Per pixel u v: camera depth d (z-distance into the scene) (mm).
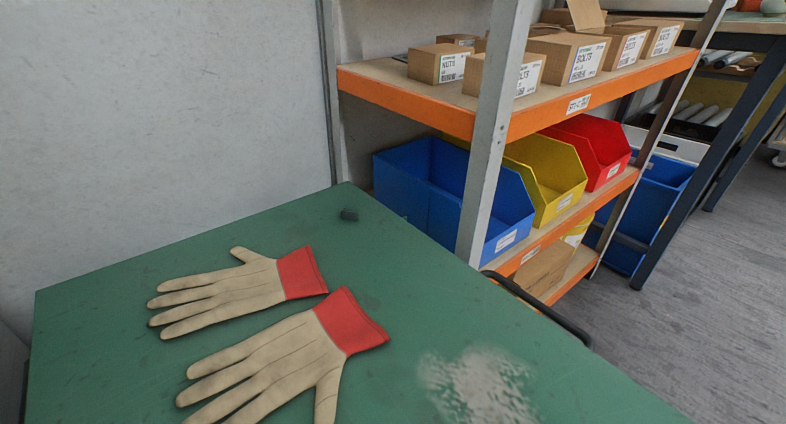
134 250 716
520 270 1064
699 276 1411
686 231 1659
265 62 711
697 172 1078
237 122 730
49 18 507
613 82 674
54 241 626
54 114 553
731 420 961
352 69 743
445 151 957
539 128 570
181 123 666
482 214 574
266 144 792
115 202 656
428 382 401
